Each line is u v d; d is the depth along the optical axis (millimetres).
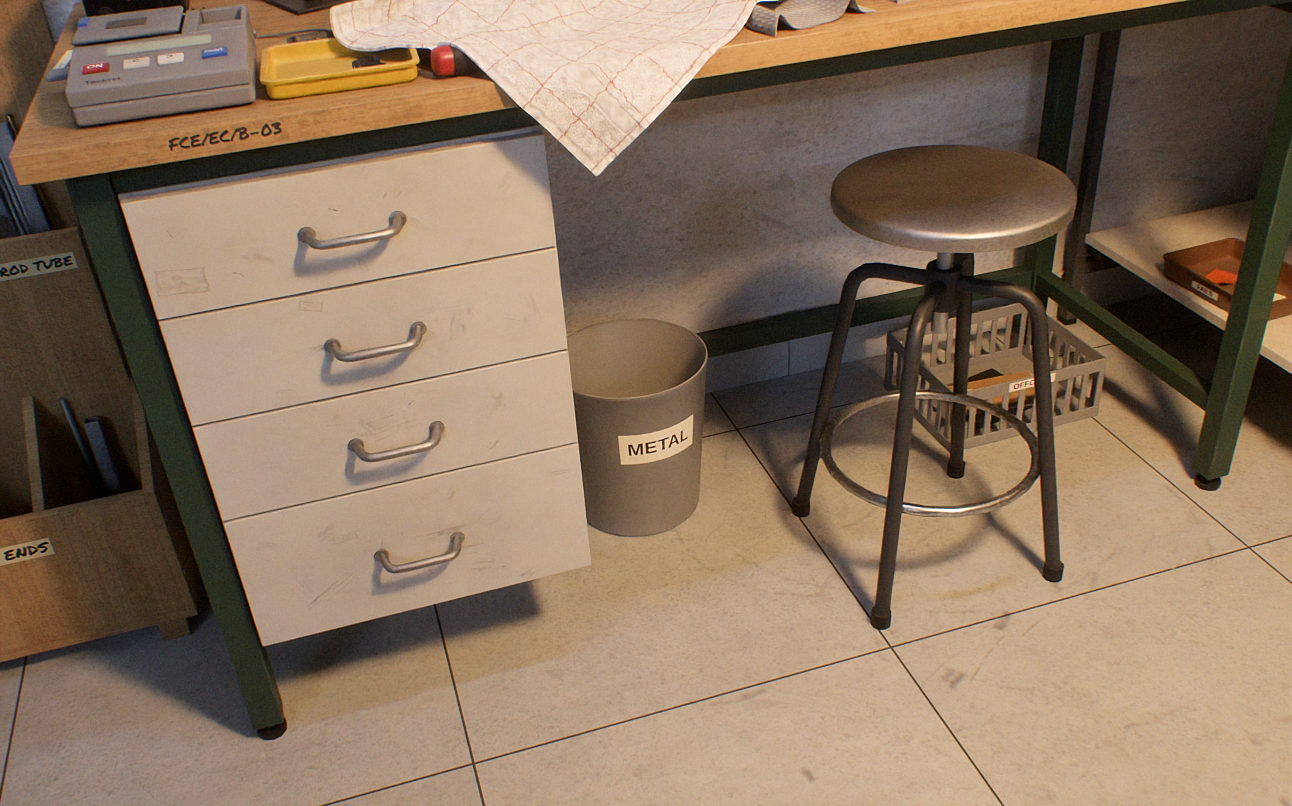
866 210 1479
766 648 1684
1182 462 1988
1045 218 1430
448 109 1184
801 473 2031
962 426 1920
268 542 1421
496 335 1371
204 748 1593
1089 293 2426
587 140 1225
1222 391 1824
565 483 1508
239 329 1275
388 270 1291
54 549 1635
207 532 1405
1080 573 1773
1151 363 1981
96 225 1189
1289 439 2023
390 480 1428
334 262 1268
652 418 1773
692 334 1898
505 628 1753
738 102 1995
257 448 1353
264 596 1459
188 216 1198
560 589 1818
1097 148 2199
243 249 1232
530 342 1389
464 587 1545
